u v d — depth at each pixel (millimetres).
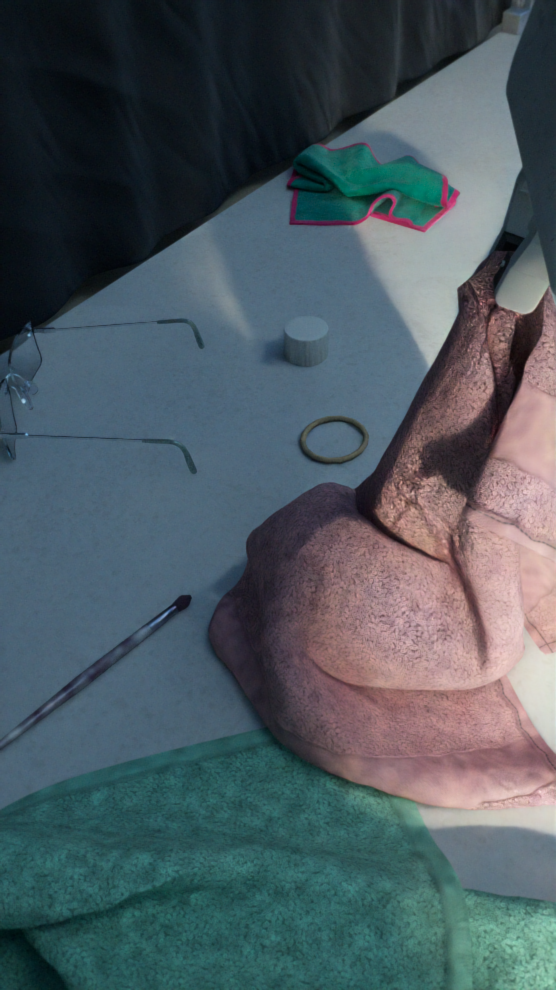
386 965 431
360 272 905
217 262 921
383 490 527
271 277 900
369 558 513
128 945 436
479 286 414
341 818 504
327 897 440
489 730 541
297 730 513
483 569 473
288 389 776
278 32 980
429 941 437
